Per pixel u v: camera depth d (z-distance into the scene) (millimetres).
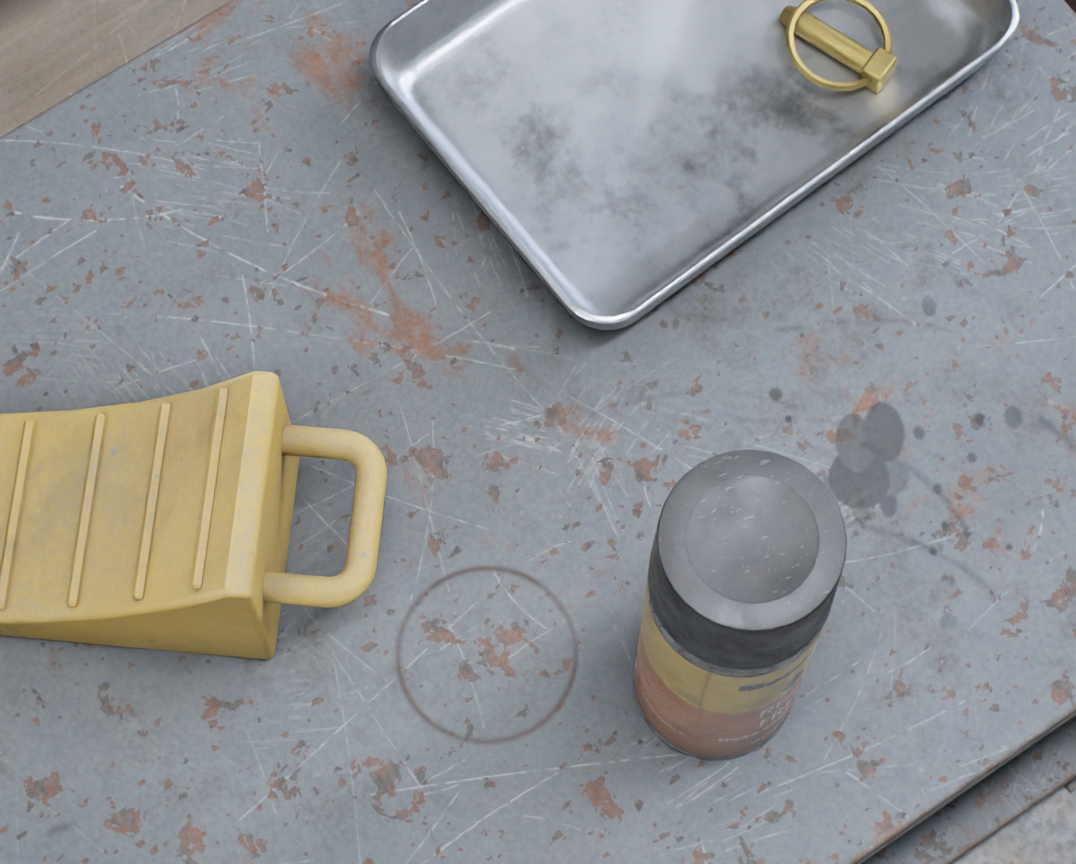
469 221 1133
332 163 1143
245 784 1054
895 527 1088
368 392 1108
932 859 1433
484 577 1082
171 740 1060
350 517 1090
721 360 1112
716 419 1103
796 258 1127
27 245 1131
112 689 1067
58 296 1123
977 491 1092
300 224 1133
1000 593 1078
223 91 1154
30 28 1478
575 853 1045
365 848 1046
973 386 1108
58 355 1115
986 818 1440
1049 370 1110
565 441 1101
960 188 1137
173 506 1020
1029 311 1118
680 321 1118
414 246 1130
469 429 1103
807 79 1150
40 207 1137
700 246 1125
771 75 1151
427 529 1089
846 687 1066
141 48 1473
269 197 1138
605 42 1156
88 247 1131
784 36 1157
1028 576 1080
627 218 1129
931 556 1084
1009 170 1140
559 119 1144
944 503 1091
